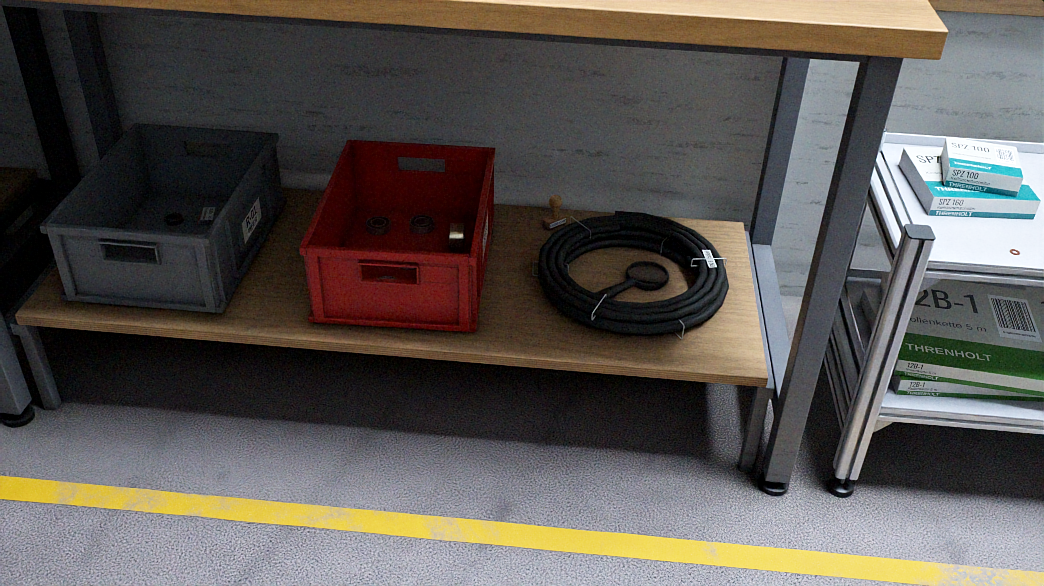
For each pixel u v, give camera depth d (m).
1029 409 1.683
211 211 2.024
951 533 1.741
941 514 1.776
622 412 1.967
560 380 2.039
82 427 1.884
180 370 2.026
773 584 1.640
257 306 1.814
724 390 2.030
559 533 1.711
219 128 2.185
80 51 2.024
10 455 1.819
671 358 1.731
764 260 2.092
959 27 1.907
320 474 1.806
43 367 1.859
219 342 2.103
